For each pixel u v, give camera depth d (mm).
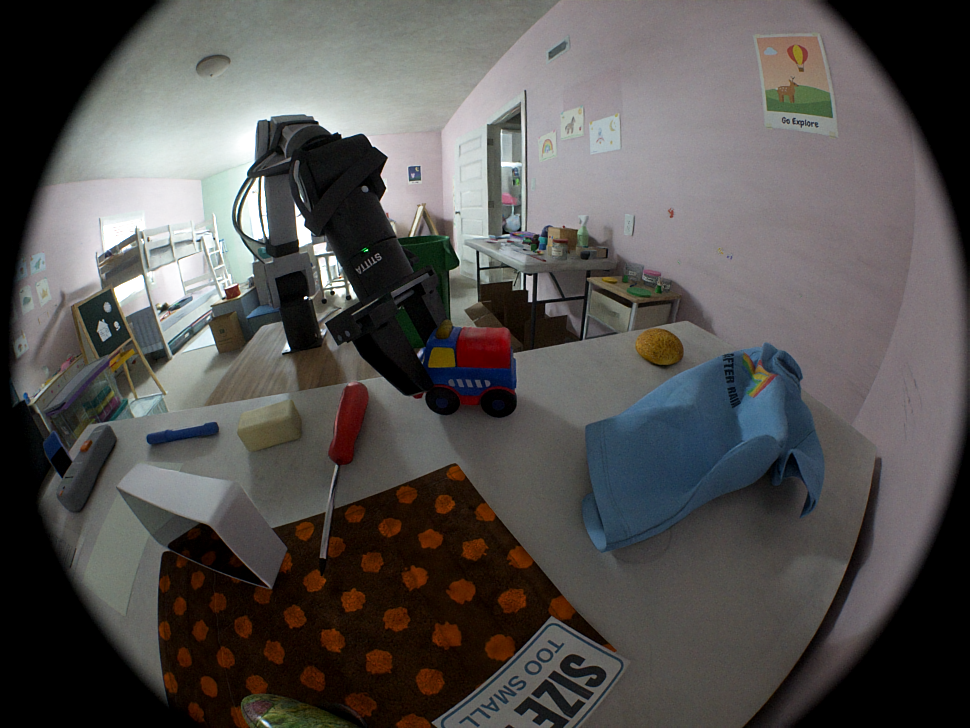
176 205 2831
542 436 253
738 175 698
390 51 1710
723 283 912
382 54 1735
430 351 253
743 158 647
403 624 107
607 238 1547
